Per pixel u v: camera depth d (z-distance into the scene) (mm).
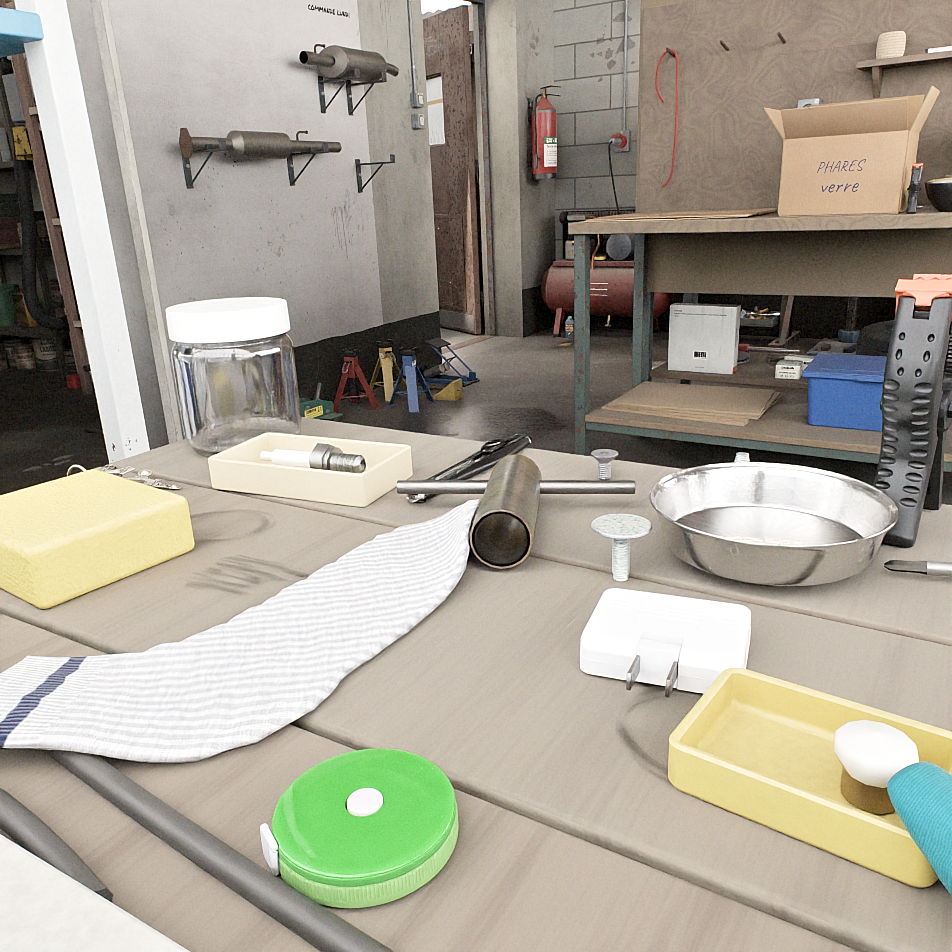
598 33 5282
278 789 251
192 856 221
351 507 473
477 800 243
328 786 233
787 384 3103
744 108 2830
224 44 3276
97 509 401
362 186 4062
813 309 5096
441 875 217
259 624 339
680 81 2910
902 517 389
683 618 309
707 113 2895
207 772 260
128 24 2929
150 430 3448
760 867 216
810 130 2243
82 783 258
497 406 3899
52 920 193
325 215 3872
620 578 371
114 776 248
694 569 380
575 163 5606
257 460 548
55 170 768
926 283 368
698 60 2861
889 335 2943
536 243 5619
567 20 5359
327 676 300
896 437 388
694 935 197
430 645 326
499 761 259
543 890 211
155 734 270
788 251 2910
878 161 2200
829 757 250
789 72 2730
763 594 355
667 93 2944
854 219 2224
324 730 281
